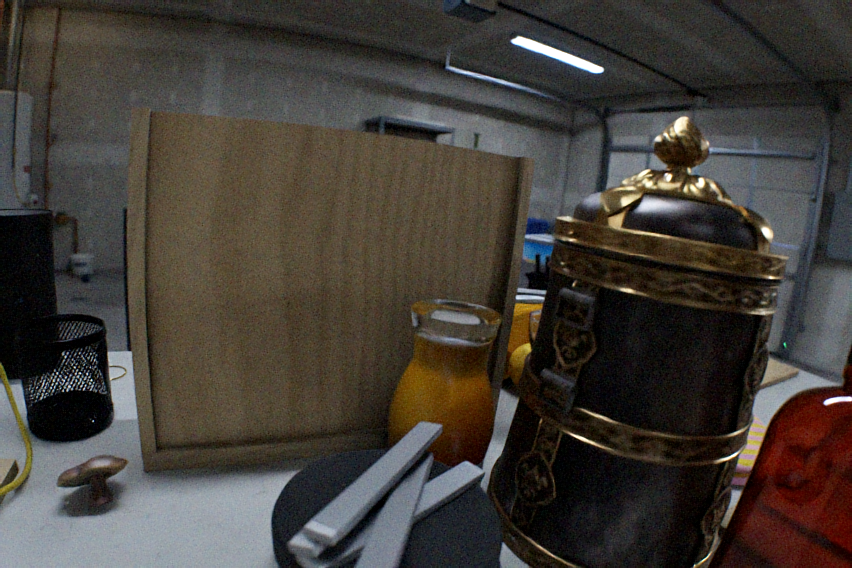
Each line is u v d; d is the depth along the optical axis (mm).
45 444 355
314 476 303
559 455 290
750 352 243
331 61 4798
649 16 3028
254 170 342
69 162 3949
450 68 4624
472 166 420
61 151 3888
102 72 3867
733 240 236
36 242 442
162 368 348
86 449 363
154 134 305
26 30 3426
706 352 239
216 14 4007
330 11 3898
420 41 4596
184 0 3608
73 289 3584
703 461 247
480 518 275
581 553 275
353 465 322
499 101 5781
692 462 247
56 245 4076
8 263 418
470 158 417
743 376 240
